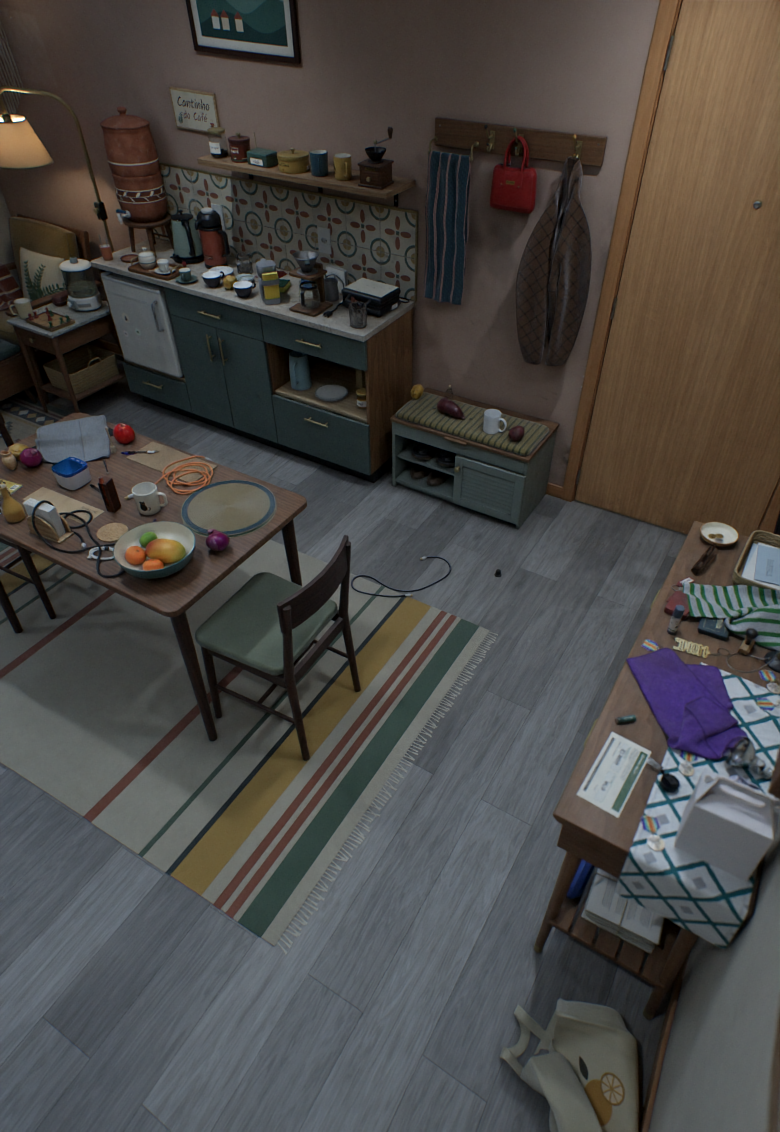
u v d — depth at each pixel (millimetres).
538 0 2714
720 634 2036
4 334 4474
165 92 3747
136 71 3769
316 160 3289
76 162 4336
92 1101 1935
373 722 2788
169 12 3497
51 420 4473
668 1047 1923
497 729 2770
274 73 3385
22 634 3140
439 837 2447
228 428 4385
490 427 3488
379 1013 2063
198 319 3886
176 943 2203
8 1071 1989
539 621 3200
